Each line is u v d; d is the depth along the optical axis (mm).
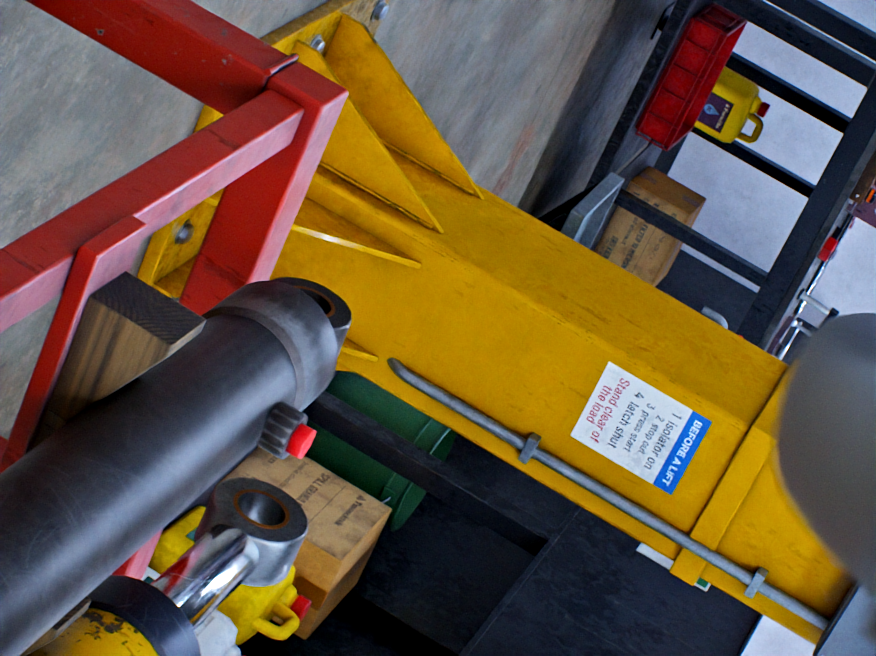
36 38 3016
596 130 7652
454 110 5538
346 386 4795
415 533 5044
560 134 7061
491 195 4197
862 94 8770
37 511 1609
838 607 3884
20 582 1557
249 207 2148
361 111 4195
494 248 4027
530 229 4144
